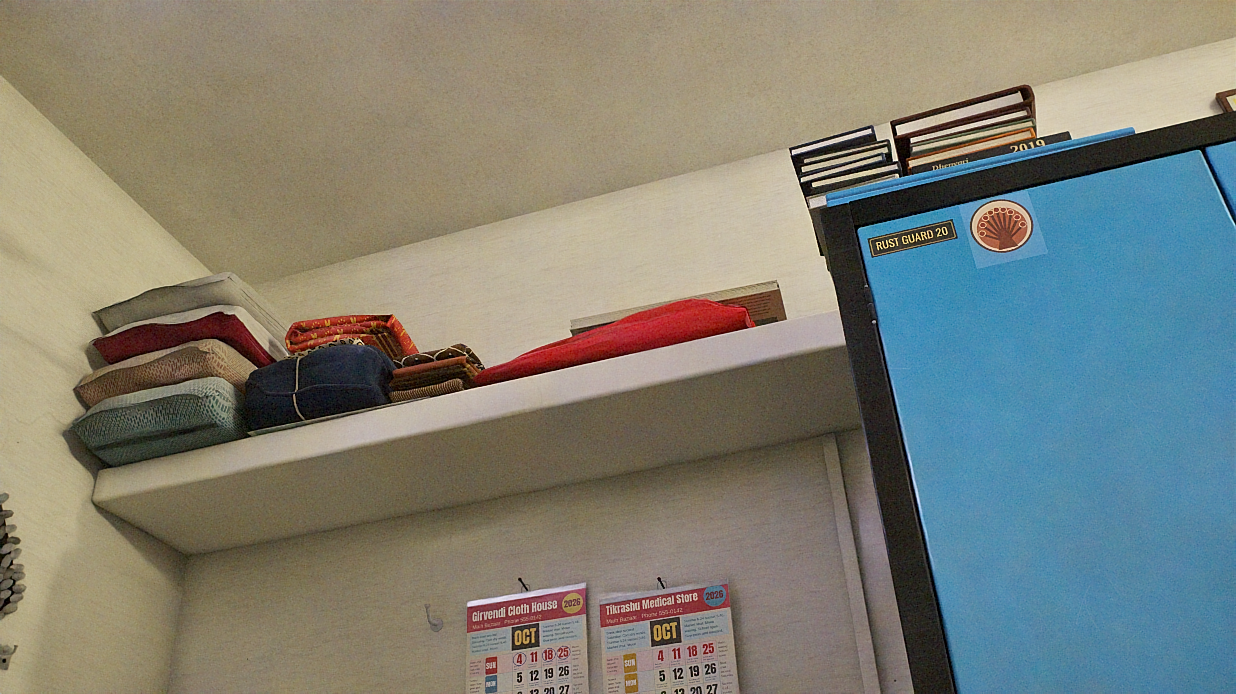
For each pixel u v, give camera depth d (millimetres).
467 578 2039
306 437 1940
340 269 2559
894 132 1462
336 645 2052
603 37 2043
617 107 2199
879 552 1822
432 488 2048
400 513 2134
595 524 2013
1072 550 1077
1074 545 1079
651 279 2260
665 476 2019
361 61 2058
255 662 2088
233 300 2092
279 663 2070
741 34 2055
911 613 1095
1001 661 1045
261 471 1954
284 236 2480
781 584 1846
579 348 1850
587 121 2228
